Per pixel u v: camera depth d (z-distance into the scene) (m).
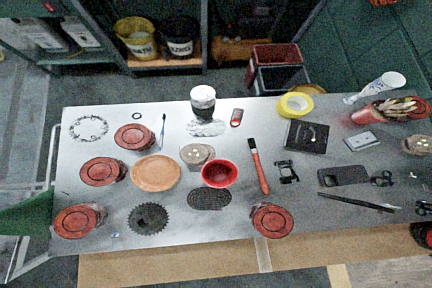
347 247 0.568
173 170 0.489
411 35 0.594
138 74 1.554
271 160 0.515
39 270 1.136
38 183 1.029
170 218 0.463
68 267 1.146
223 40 1.219
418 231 0.560
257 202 0.482
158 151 0.511
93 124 0.526
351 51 0.825
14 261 0.577
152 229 0.436
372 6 0.708
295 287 1.160
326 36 0.966
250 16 1.087
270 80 1.318
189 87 1.537
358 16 0.771
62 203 0.464
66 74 1.529
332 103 0.574
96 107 0.541
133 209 0.464
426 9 0.549
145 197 0.475
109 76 1.539
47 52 1.334
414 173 0.519
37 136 1.371
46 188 0.495
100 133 0.519
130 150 0.509
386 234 0.582
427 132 0.557
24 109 1.427
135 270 0.530
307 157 0.521
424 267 1.218
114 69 1.559
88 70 1.547
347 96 0.583
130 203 0.470
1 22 1.300
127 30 1.228
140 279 0.525
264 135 0.535
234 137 0.530
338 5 0.865
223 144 0.523
